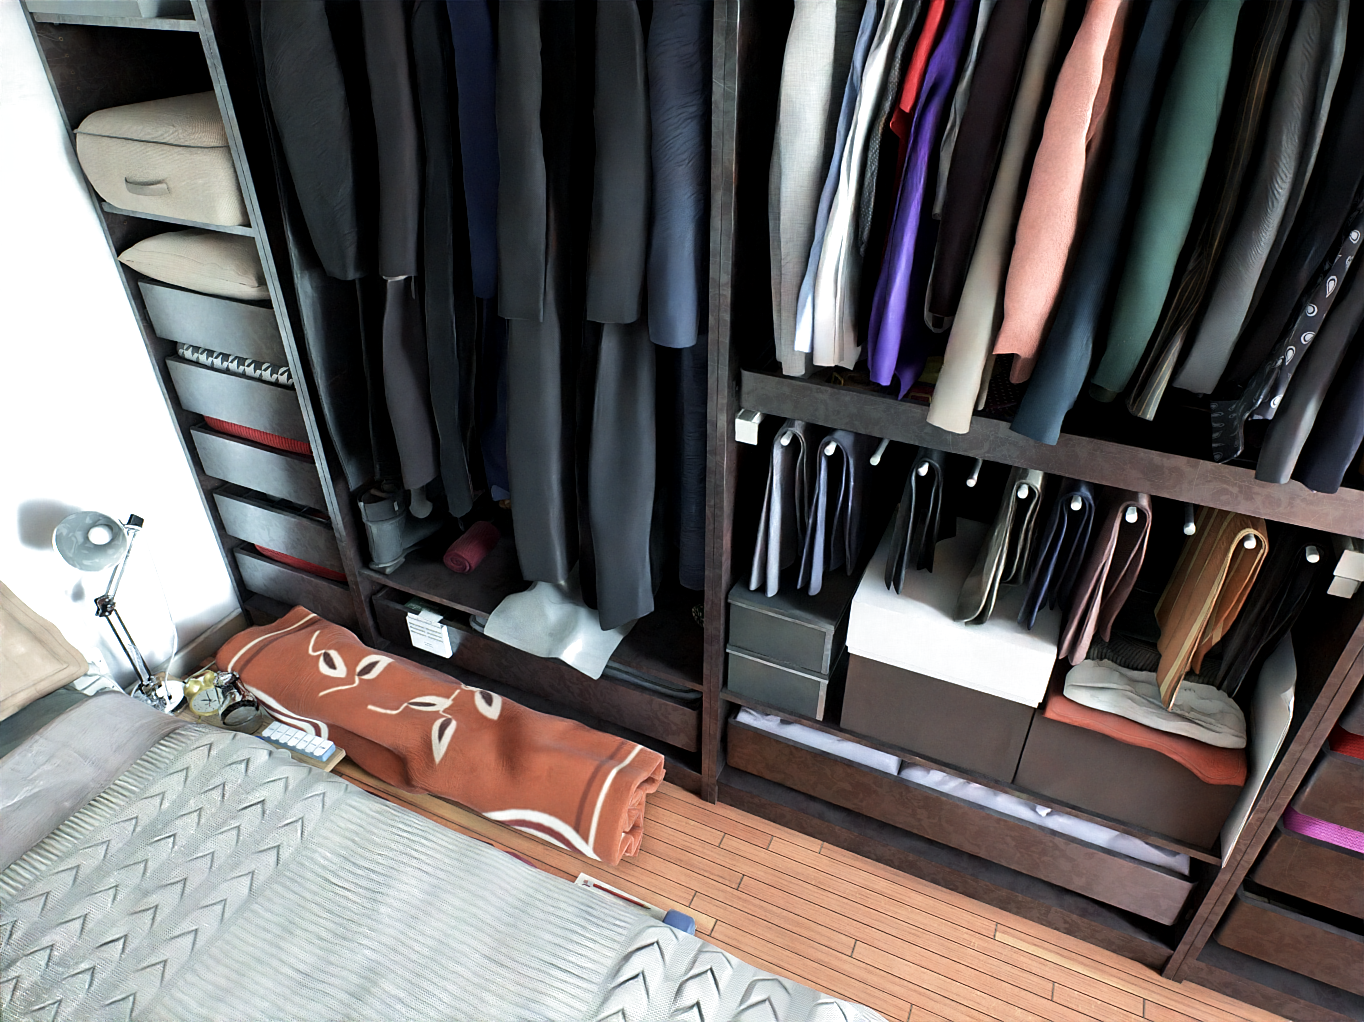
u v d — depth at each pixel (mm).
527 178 1411
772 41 1293
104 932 1341
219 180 1694
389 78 1456
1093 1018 1671
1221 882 1555
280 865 1437
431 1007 1250
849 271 1352
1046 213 1112
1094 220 1117
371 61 1455
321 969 1295
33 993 1264
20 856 1465
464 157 1489
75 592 2097
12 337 1841
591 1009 1244
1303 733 1345
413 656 2360
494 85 1399
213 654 2490
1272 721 1411
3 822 1521
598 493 1652
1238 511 1228
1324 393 1074
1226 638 1494
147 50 1931
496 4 1395
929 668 1608
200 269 1879
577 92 1442
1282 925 1558
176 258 1899
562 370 1600
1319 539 1248
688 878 1910
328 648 2208
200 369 2075
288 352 1895
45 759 1635
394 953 1316
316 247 1673
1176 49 1058
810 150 1224
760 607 1707
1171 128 1021
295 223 1698
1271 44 998
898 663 1638
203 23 1546
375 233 1728
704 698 1892
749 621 1745
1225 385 1176
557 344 1564
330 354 1854
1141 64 1033
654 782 2080
